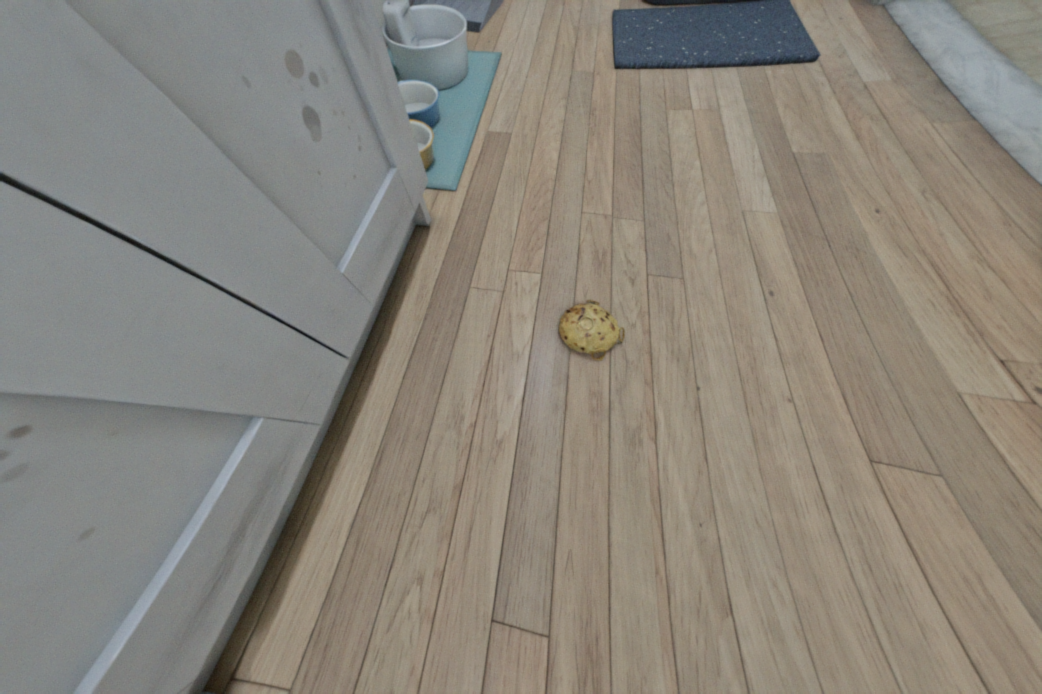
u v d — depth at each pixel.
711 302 0.424
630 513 0.311
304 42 0.218
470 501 0.319
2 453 0.126
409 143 0.365
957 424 0.348
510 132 0.625
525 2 0.909
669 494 0.318
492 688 0.260
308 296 0.240
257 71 0.189
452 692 0.260
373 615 0.282
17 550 0.135
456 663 0.267
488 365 0.390
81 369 0.132
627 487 0.322
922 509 0.313
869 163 0.541
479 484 0.326
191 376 0.169
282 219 0.208
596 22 0.838
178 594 0.188
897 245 0.460
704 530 0.304
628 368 0.382
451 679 0.263
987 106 0.580
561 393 0.370
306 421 0.261
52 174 0.120
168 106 0.146
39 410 0.131
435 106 0.607
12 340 0.118
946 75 0.632
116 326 0.139
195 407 0.174
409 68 0.663
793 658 0.267
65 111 0.122
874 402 0.358
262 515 0.233
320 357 0.265
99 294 0.133
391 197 0.342
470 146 0.600
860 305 0.416
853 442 0.339
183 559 0.185
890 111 0.600
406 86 0.637
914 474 0.326
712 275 0.445
